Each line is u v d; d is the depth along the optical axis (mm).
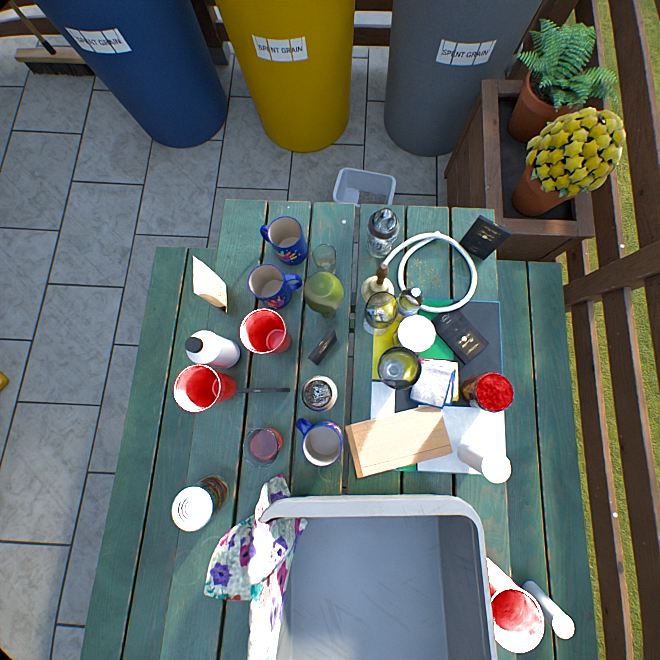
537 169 913
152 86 1360
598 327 1496
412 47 1203
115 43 1186
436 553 649
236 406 715
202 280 611
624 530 1327
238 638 627
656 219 923
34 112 1773
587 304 1167
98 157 1714
